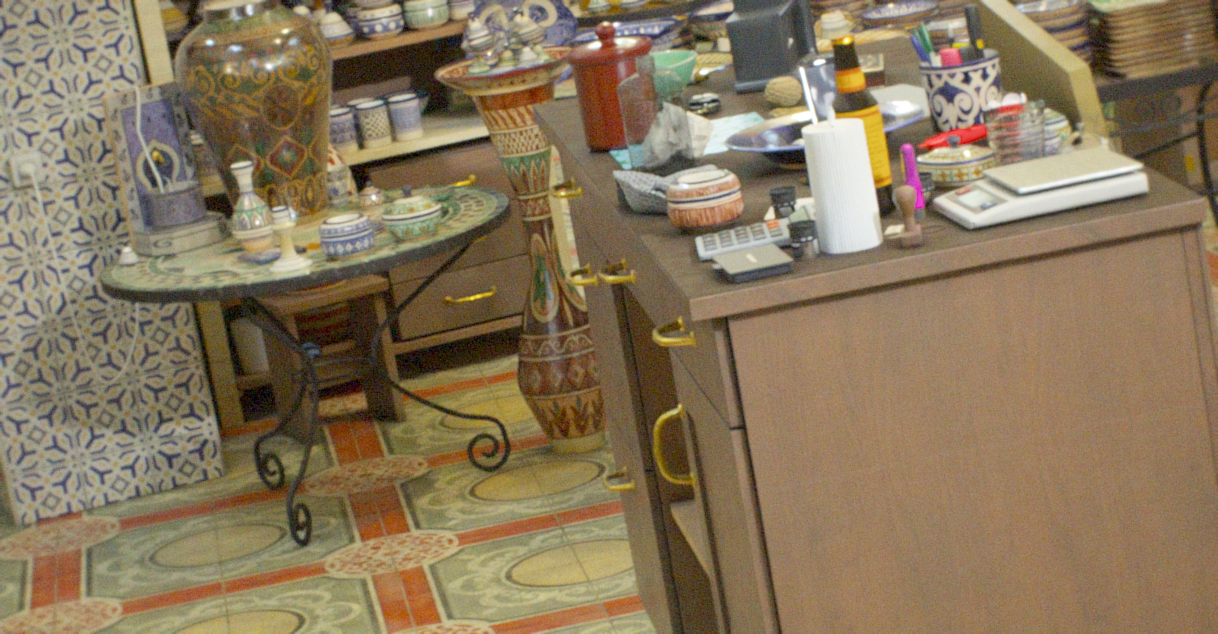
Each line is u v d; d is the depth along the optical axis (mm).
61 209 7478
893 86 5326
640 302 4951
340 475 7511
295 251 6944
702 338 4293
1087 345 4219
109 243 7521
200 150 8028
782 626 4239
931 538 4241
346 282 7861
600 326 5660
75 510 7590
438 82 8579
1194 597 4300
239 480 7622
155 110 7271
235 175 7068
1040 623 4281
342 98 8514
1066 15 6489
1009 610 4272
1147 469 4260
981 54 4857
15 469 7537
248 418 8193
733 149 4814
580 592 6359
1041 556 4264
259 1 7145
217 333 8092
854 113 4367
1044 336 4210
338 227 6793
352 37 8105
